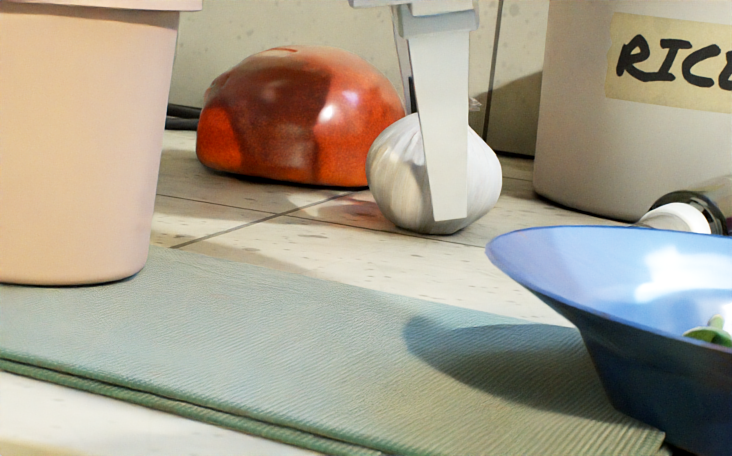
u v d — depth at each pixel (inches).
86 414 13.21
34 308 16.14
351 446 12.92
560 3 27.56
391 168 23.08
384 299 18.36
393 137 23.29
